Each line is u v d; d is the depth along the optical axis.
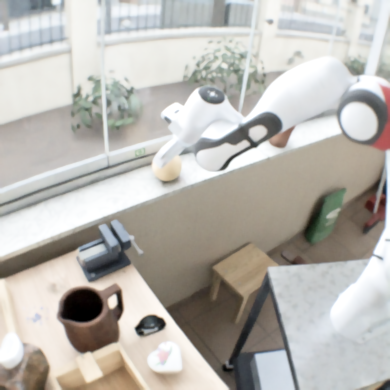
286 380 1.206
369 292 0.704
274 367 1.255
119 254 0.922
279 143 1.358
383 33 1.642
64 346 0.688
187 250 1.515
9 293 0.757
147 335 0.749
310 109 0.608
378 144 0.501
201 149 0.762
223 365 1.508
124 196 1.033
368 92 0.474
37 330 0.706
